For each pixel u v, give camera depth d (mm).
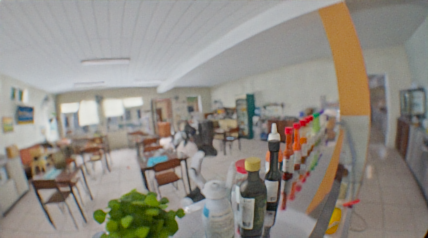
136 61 3001
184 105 7635
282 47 2895
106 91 5238
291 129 393
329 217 203
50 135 3050
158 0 1228
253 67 4726
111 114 5351
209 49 2764
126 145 5751
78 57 1889
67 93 4050
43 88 2516
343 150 508
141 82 5219
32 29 579
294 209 238
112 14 1210
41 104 2524
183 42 2483
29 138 1724
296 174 393
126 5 1150
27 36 591
